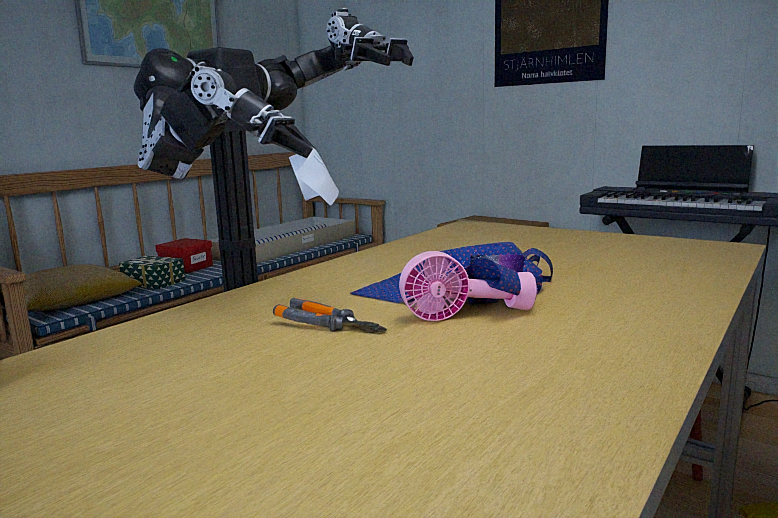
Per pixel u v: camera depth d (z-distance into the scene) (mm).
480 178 2867
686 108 2274
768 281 2226
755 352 2300
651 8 2278
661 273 1180
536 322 921
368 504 495
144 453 584
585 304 1001
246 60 1328
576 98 2516
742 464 1841
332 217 3508
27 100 2290
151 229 2773
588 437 587
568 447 570
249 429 624
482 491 507
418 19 2896
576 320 924
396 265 1317
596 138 2500
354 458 563
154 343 884
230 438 607
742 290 1051
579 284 1122
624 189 2297
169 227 2848
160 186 2785
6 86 2228
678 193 2143
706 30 2184
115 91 2563
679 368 739
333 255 2926
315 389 713
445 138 2939
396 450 575
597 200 2184
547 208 2692
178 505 502
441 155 2972
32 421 656
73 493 523
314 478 534
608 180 2505
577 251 1396
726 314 930
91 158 2512
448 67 2851
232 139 1357
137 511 495
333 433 610
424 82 2947
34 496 521
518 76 2644
